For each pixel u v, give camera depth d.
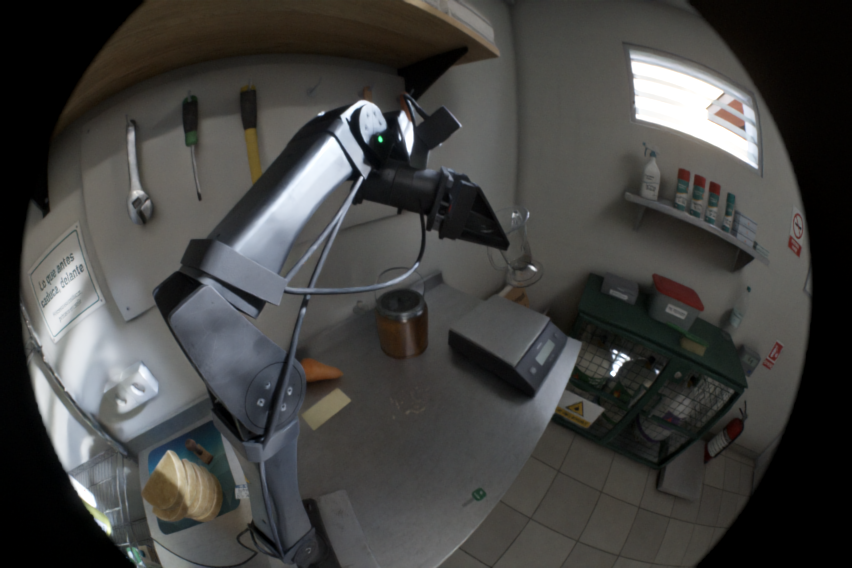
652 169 0.605
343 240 0.616
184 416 0.358
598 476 0.785
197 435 0.354
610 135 0.762
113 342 0.207
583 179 0.985
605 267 1.075
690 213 0.515
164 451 0.271
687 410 0.559
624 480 0.688
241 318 0.109
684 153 0.487
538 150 1.095
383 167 0.255
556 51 0.688
